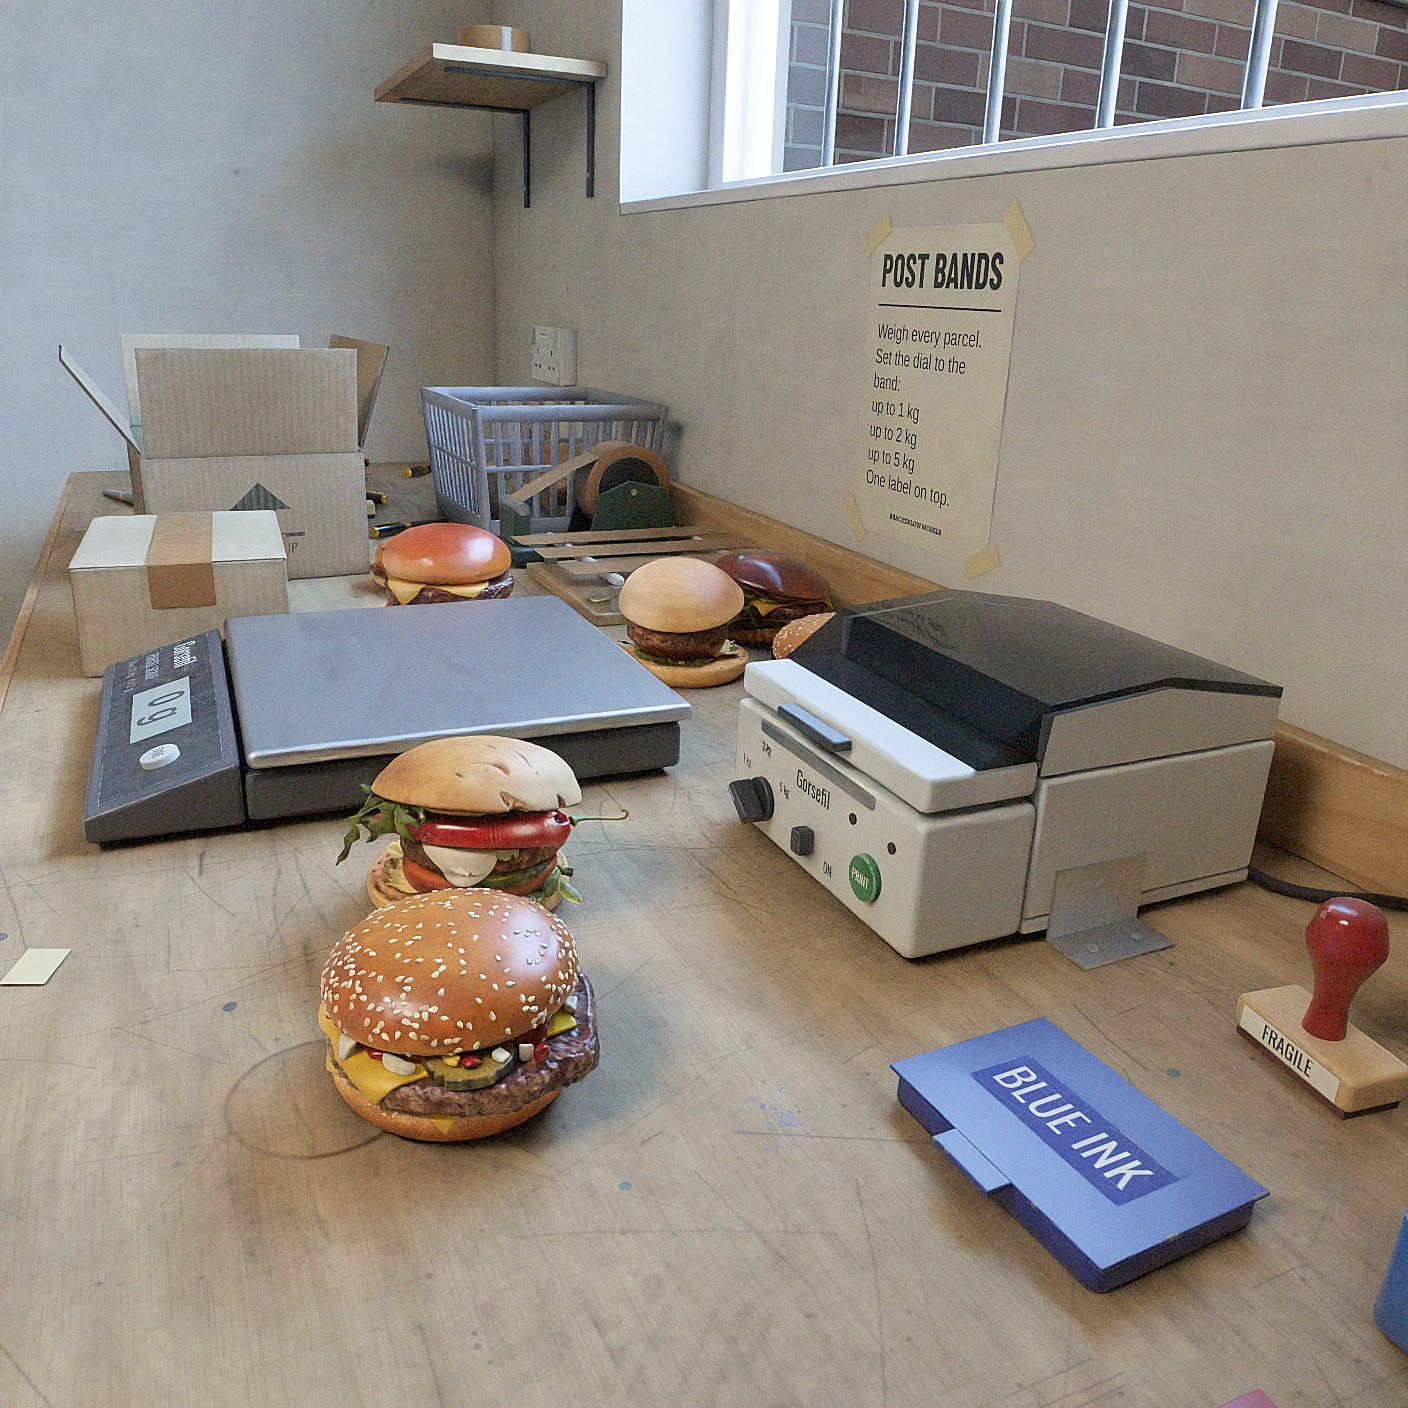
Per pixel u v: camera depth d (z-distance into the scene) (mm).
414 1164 421
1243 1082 484
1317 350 662
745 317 1293
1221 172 707
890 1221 404
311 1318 355
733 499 1370
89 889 598
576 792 578
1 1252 372
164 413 1114
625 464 1341
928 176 970
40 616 1067
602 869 644
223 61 1884
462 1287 369
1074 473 855
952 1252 391
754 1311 365
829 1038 504
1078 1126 431
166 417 1116
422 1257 380
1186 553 768
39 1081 453
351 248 2060
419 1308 361
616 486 1336
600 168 1637
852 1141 442
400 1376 337
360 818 557
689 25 1548
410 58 2000
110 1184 403
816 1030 510
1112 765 575
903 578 1038
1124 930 597
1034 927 582
